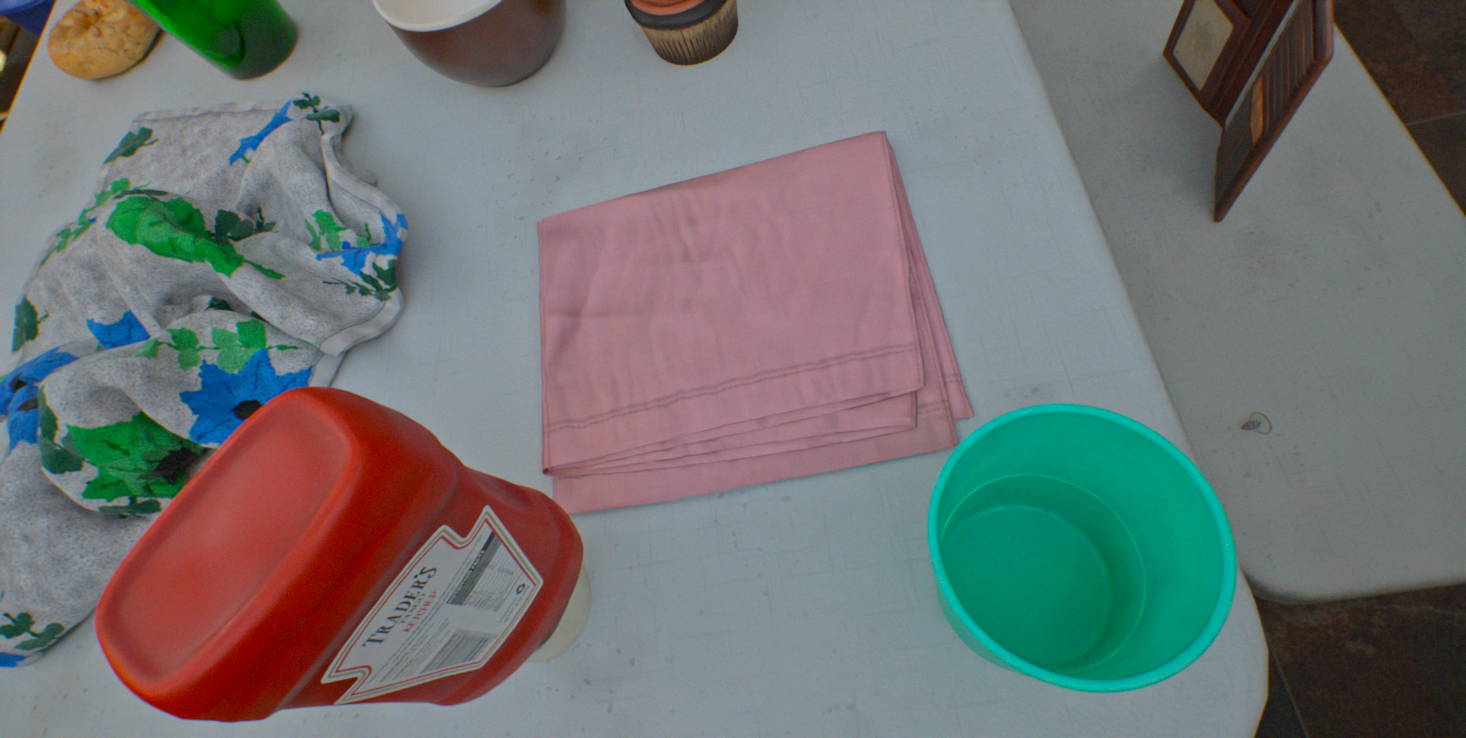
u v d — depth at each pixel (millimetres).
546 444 334
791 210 363
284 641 169
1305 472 541
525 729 298
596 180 411
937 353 323
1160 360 597
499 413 362
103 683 350
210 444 364
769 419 322
